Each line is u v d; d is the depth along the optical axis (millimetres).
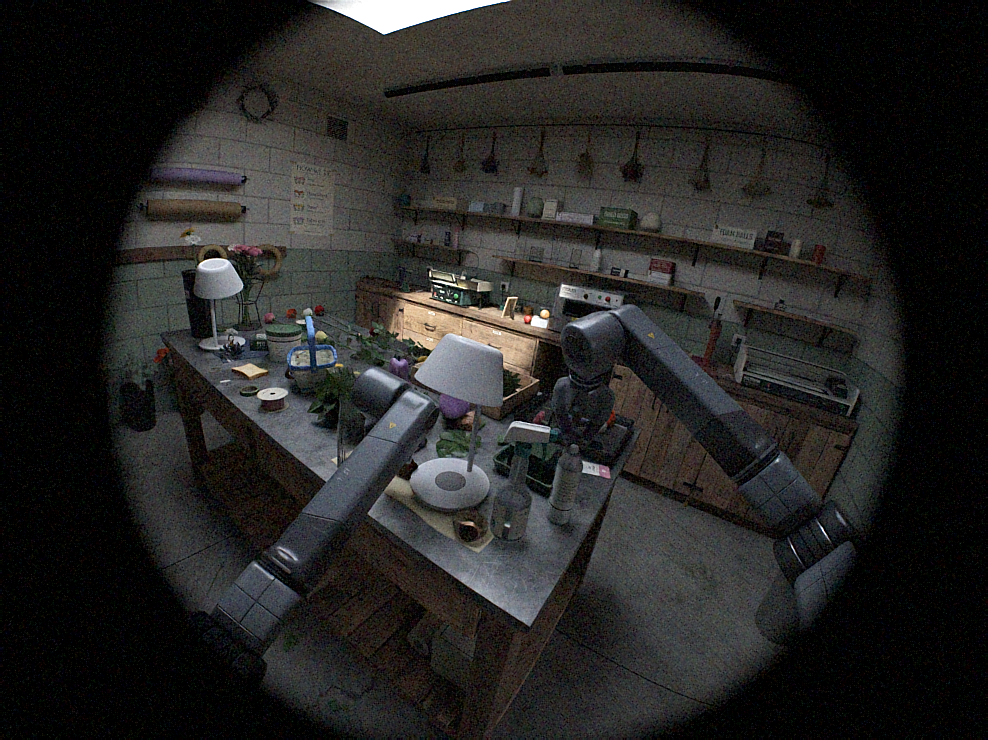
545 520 779
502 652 637
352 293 3615
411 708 1030
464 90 2482
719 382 2028
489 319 2802
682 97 1998
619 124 2486
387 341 1755
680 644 1362
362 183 3326
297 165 2741
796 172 2029
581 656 1293
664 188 2497
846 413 1736
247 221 2558
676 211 2489
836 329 1933
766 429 1932
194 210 2119
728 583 1699
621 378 2338
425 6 1566
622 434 1217
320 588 1192
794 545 365
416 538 678
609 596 1583
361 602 1175
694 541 1989
